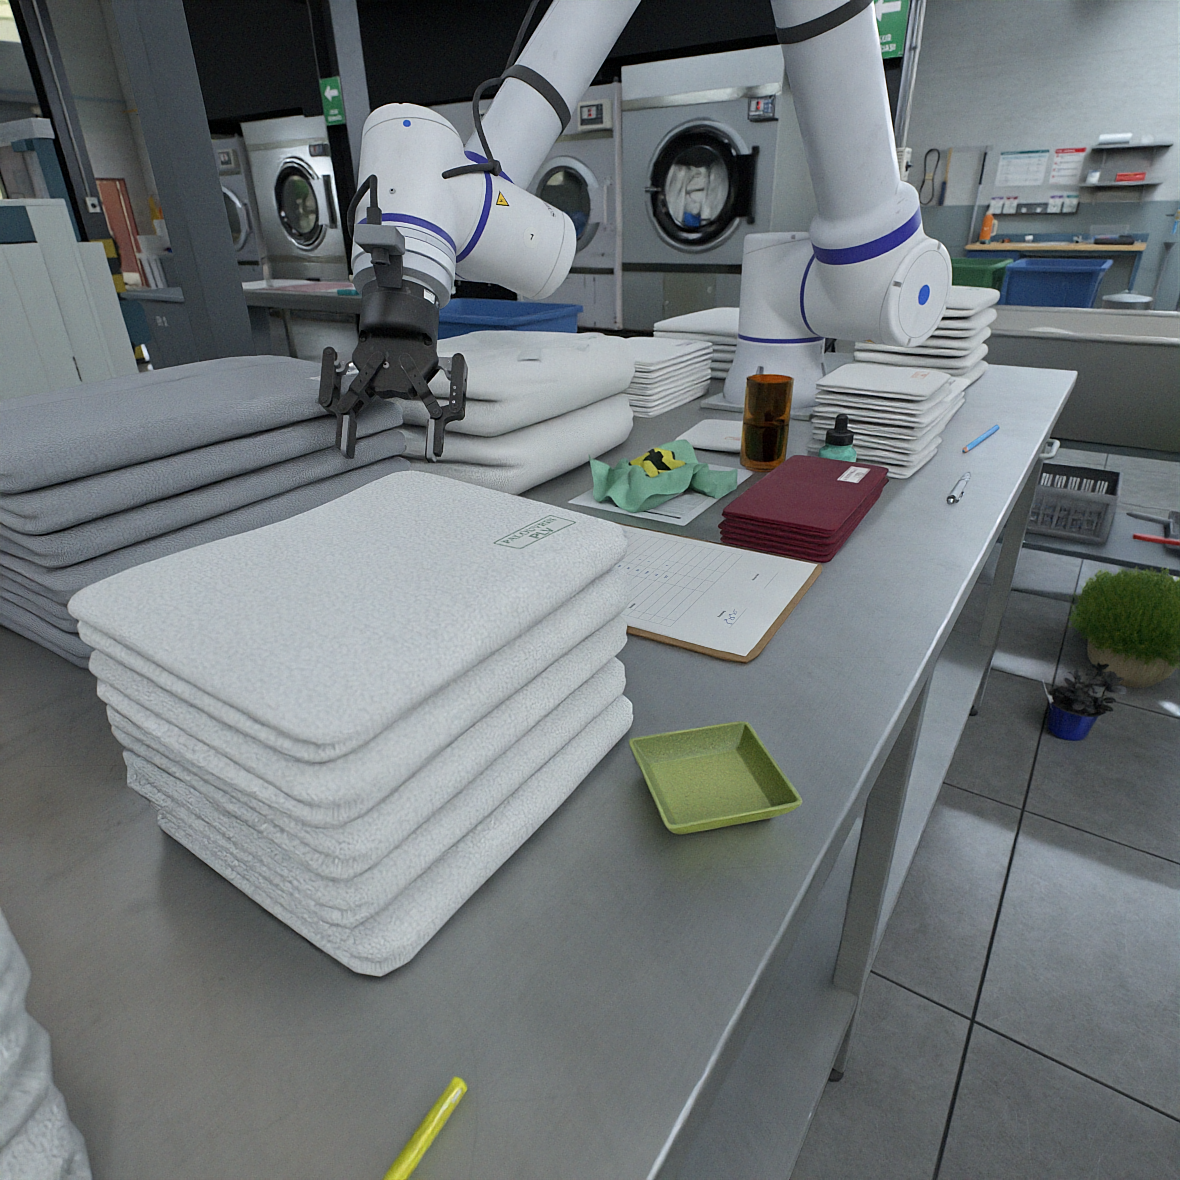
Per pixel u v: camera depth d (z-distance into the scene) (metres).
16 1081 0.259
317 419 0.775
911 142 7.834
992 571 2.828
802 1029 1.048
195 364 0.862
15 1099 0.255
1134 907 1.478
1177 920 1.449
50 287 2.065
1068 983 1.338
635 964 0.382
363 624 0.370
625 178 7.025
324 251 9.622
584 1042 0.347
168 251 10.988
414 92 7.959
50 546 0.589
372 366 0.721
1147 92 6.709
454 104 7.717
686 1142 0.325
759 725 0.555
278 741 0.321
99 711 0.590
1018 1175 1.077
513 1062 0.339
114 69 14.558
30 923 0.412
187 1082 0.335
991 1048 1.239
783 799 0.466
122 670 0.398
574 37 0.894
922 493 0.988
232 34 9.090
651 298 7.339
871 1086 1.189
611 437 1.139
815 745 0.533
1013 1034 1.258
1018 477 1.037
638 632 0.675
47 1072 0.267
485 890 0.426
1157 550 2.432
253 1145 0.311
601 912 0.410
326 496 0.782
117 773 0.523
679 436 1.221
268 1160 0.306
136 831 0.473
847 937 1.058
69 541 0.596
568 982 0.374
